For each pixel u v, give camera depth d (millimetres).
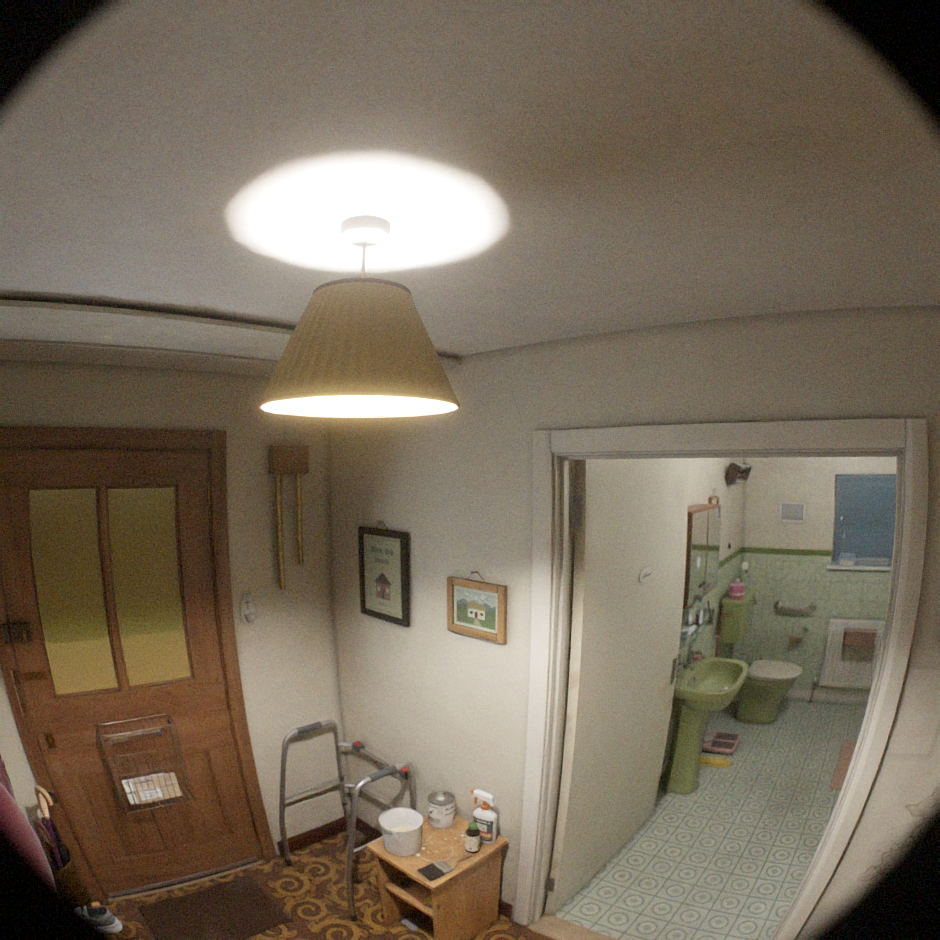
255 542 2169
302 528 2349
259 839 2017
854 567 3323
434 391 725
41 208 527
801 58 304
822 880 898
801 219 654
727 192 625
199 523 1977
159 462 1849
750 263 878
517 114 502
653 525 2122
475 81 441
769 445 1189
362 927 1609
